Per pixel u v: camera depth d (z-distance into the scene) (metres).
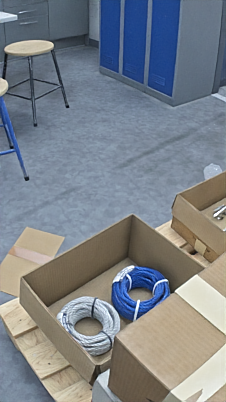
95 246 0.999
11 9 3.049
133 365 0.401
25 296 0.850
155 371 0.370
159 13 2.210
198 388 0.341
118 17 2.563
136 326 0.426
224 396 0.320
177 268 0.963
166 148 2.005
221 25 2.344
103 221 1.516
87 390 0.778
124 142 2.057
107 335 0.835
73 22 3.525
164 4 2.138
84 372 0.706
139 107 2.455
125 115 2.348
